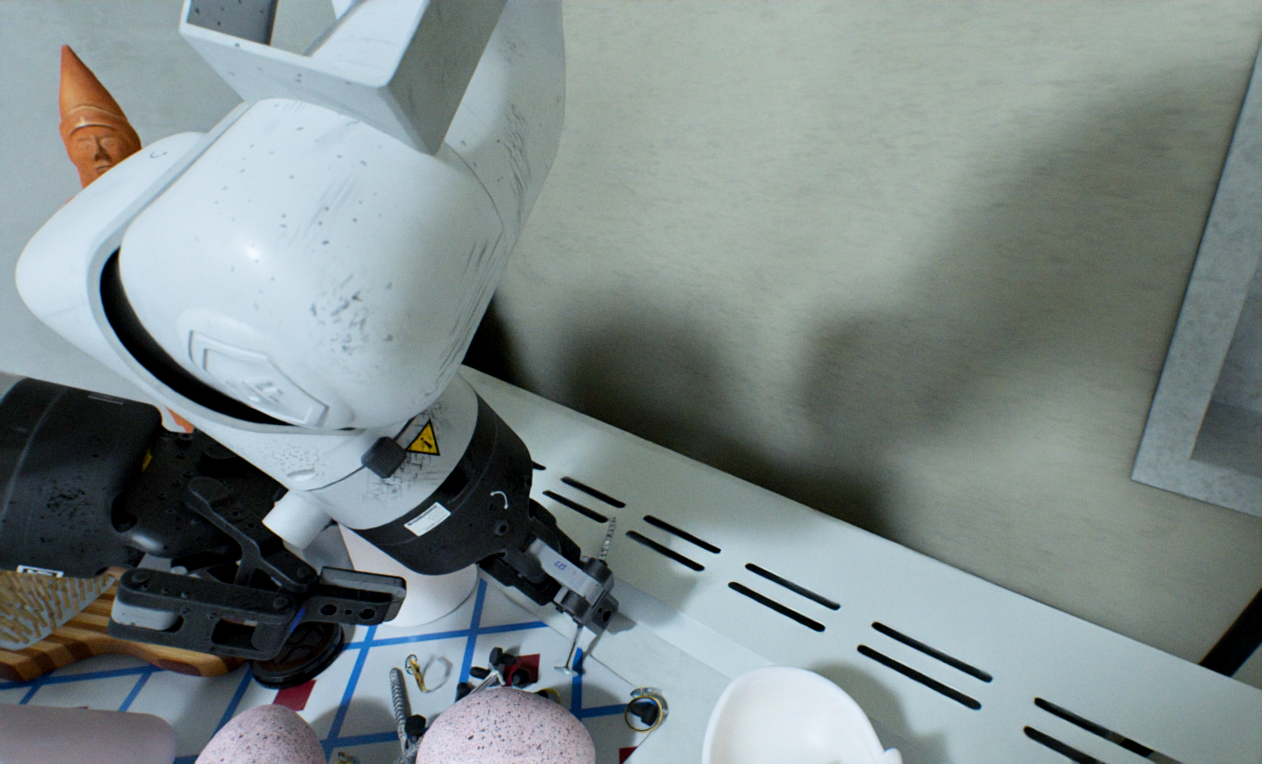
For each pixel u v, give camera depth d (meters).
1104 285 0.449
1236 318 0.406
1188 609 0.496
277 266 0.135
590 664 0.388
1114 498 0.499
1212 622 0.489
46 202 0.526
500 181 0.183
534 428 0.558
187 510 0.289
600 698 0.368
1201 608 0.490
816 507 0.697
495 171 0.181
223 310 0.140
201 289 0.139
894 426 0.598
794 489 0.708
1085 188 0.434
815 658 0.344
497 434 0.288
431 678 0.388
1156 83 0.391
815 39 0.508
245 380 0.152
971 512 0.582
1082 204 0.439
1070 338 0.475
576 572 0.303
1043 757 0.292
